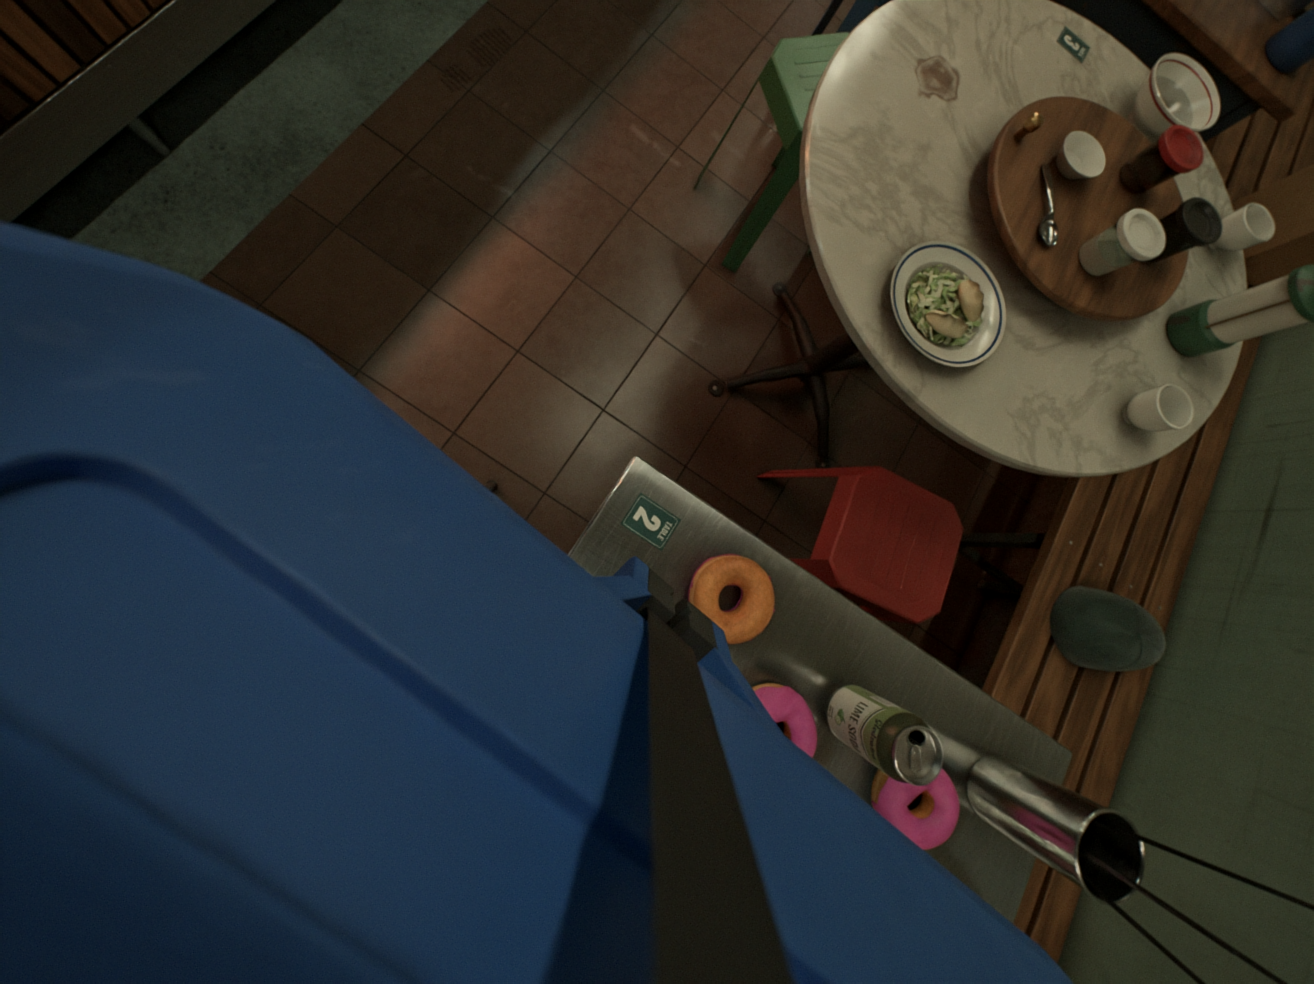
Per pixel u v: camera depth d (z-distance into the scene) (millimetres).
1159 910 807
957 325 603
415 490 56
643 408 1327
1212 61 874
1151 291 663
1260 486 1034
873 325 620
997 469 1538
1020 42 747
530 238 1329
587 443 1282
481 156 1333
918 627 1404
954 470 1504
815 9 1649
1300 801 749
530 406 1265
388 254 1246
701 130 1489
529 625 52
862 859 64
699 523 536
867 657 555
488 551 57
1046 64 752
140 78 997
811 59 1041
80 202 1120
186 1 988
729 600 531
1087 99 760
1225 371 738
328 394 59
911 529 933
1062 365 674
